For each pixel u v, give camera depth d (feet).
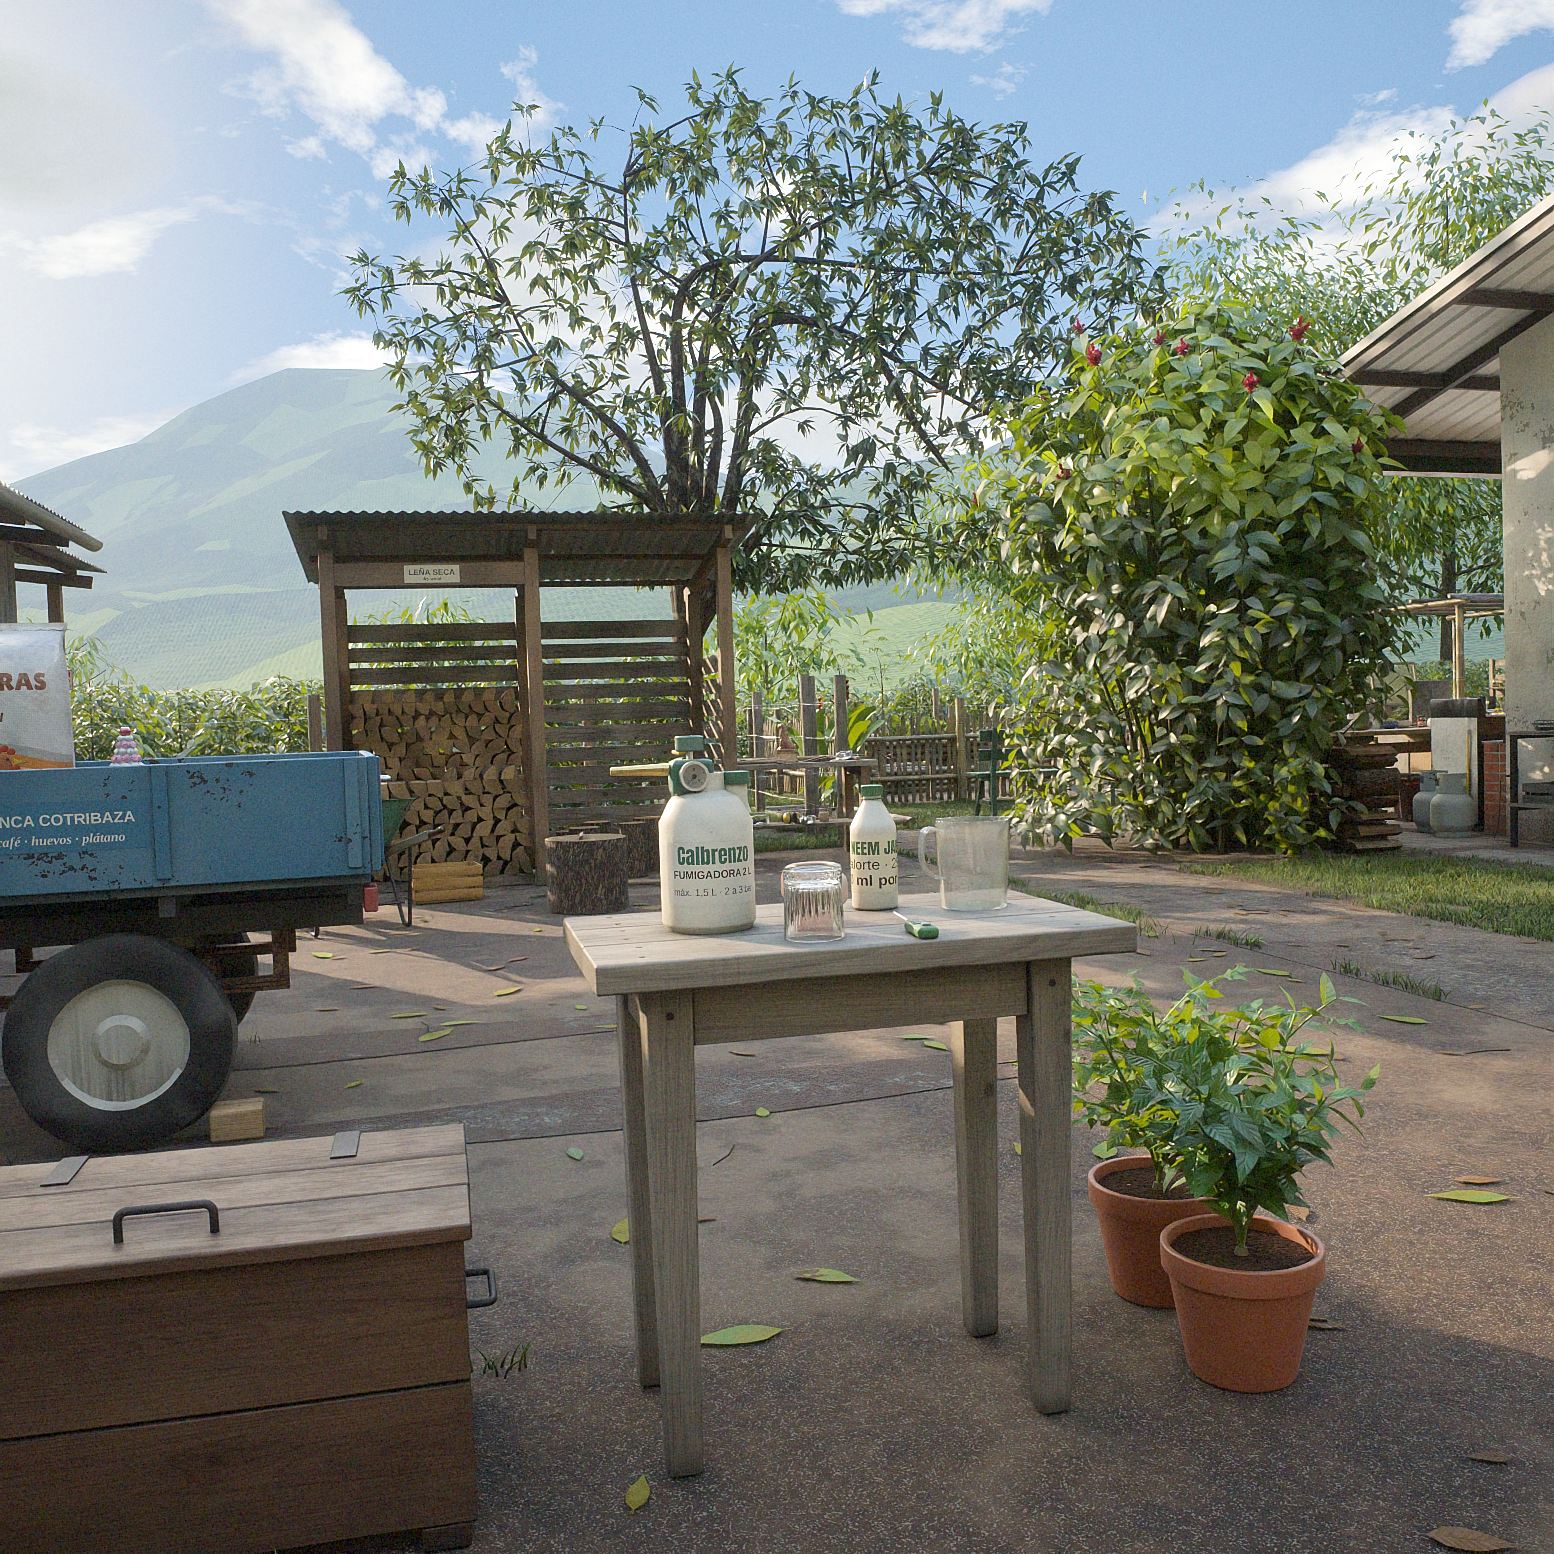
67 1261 5.061
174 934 11.562
